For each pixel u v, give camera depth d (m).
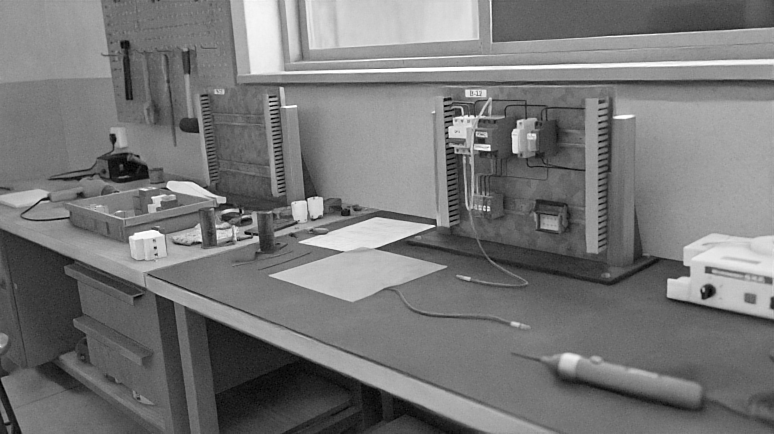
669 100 1.515
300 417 2.249
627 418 0.932
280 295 1.480
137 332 1.904
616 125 1.432
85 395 2.917
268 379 2.522
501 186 1.680
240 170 2.460
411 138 2.071
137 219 1.969
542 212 1.578
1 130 3.704
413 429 2.138
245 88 2.337
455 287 1.462
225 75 2.654
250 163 2.409
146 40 3.025
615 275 1.443
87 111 3.649
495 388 1.033
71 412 2.783
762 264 1.221
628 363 1.084
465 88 1.694
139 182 2.928
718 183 1.477
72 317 2.863
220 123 2.475
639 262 1.513
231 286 1.556
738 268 1.219
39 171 3.854
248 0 2.530
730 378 1.020
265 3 2.578
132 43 3.118
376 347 1.198
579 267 1.505
